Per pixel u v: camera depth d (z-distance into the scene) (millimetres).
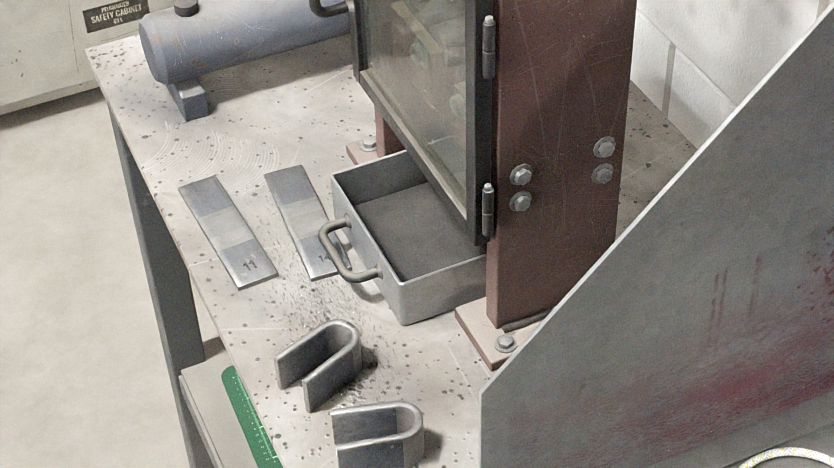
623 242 765
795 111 757
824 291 883
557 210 1105
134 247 2405
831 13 719
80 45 2577
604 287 783
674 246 787
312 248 1255
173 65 1363
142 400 2156
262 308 1212
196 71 1383
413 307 1179
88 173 2550
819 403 960
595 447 884
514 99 1008
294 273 1241
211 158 1359
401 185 1303
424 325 1191
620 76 1040
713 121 1387
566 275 1161
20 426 2126
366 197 1293
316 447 1100
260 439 1701
